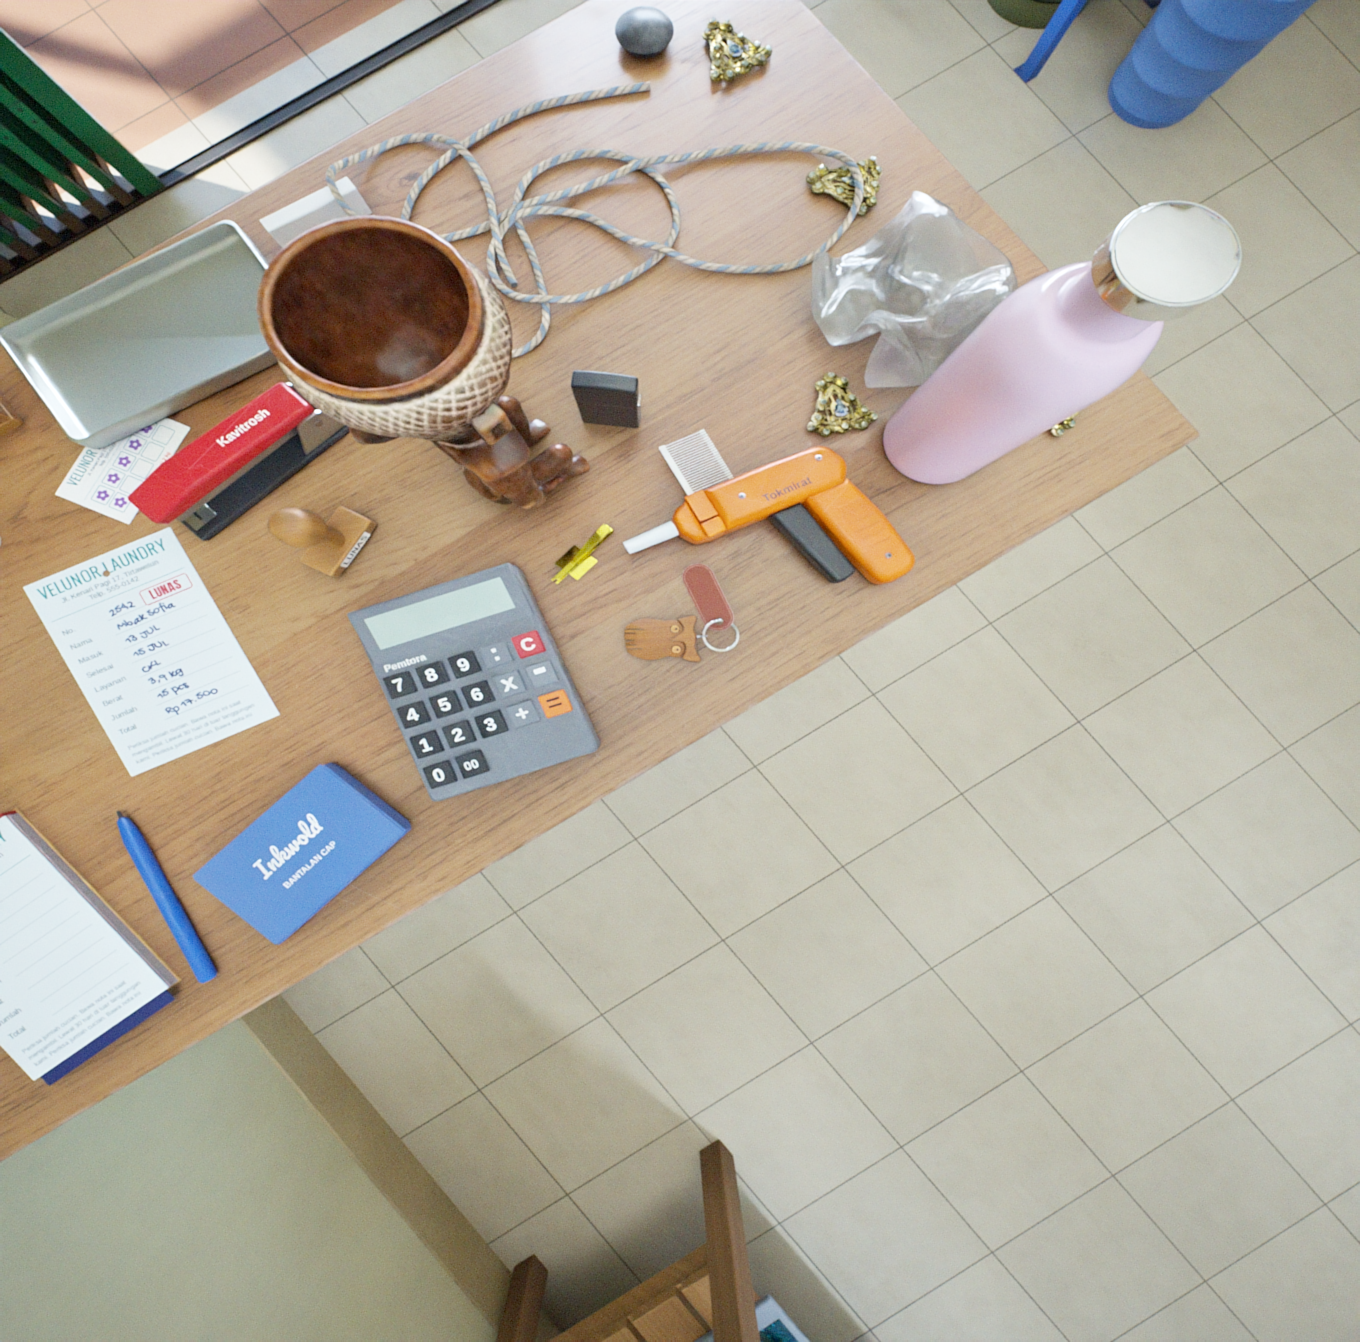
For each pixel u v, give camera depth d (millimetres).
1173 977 1232
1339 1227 1212
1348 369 1285
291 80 1308
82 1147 830
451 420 224
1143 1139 1219
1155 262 212
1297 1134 1219
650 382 406
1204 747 1251
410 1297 1030
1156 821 1245
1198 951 1234
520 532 401
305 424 372
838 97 414
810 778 1247
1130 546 1269
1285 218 1299
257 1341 834
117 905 391
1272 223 1298
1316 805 1247
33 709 396
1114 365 250
